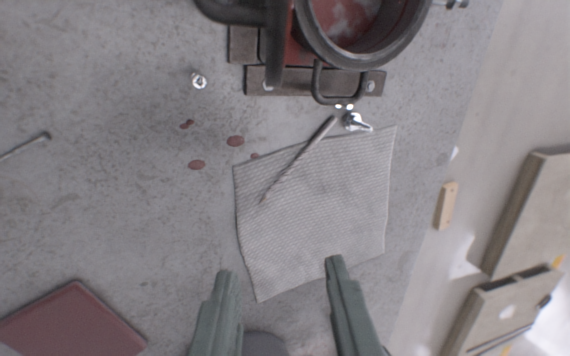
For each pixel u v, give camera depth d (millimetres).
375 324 536
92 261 286
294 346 469
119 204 273
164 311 343
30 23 201
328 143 333
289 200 344
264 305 404
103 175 258
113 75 231
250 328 412
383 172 384
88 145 244
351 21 278
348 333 134
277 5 87
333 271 170
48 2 200
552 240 2463
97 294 302
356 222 405
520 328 3003
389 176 392
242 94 275
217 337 142
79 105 230
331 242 402
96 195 262
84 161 248
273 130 302
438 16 322
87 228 271
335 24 273
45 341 289
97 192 262
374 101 335
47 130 229
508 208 2166
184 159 279
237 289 187
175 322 356
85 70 223
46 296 278
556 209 2253
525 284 2643
